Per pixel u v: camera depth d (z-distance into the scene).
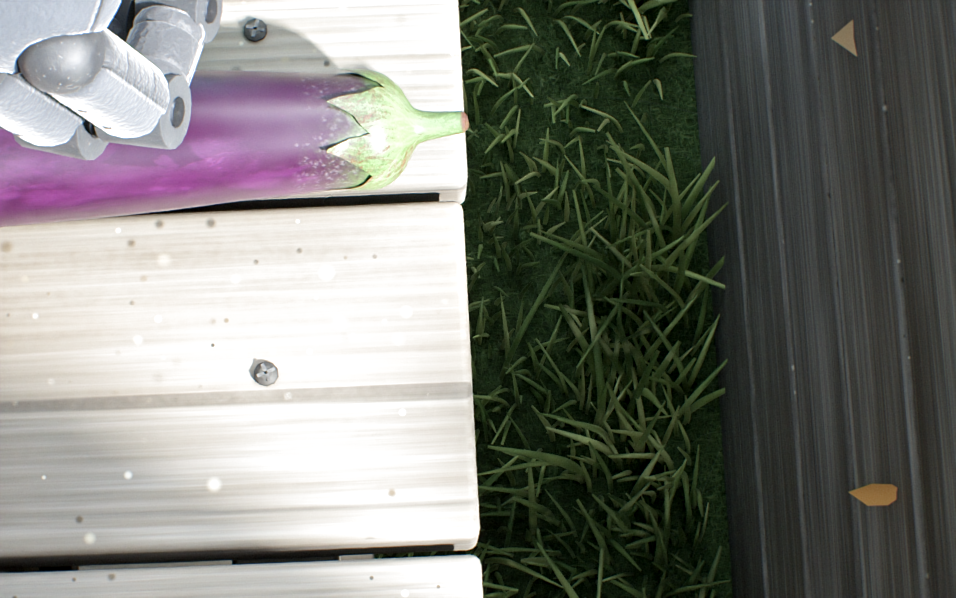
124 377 0.699
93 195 0.679
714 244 1.514
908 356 0.990
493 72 1.578
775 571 1.330
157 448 0.695
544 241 1.452
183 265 0.707
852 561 1.111
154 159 0.674
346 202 0.727
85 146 0.568
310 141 0.675
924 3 0.919
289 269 0.708
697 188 1.506
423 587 0.688
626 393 1.531
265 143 0.675
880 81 1.016
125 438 0.696
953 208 0.891
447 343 0.704
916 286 0.958
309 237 0.710
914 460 0.981
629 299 1.463
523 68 1.579
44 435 0.695
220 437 0.696
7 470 0.693
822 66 1.133
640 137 1.570
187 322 0.703
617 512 1.478
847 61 1.073
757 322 1.360
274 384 0.700
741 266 1.414
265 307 0.705
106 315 0.703
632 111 1.574
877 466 1.048
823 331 1.162
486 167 1.556
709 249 1.537
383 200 0.727
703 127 1.539
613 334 1.541
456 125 0.685
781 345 1.283
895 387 1.005
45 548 0.688
